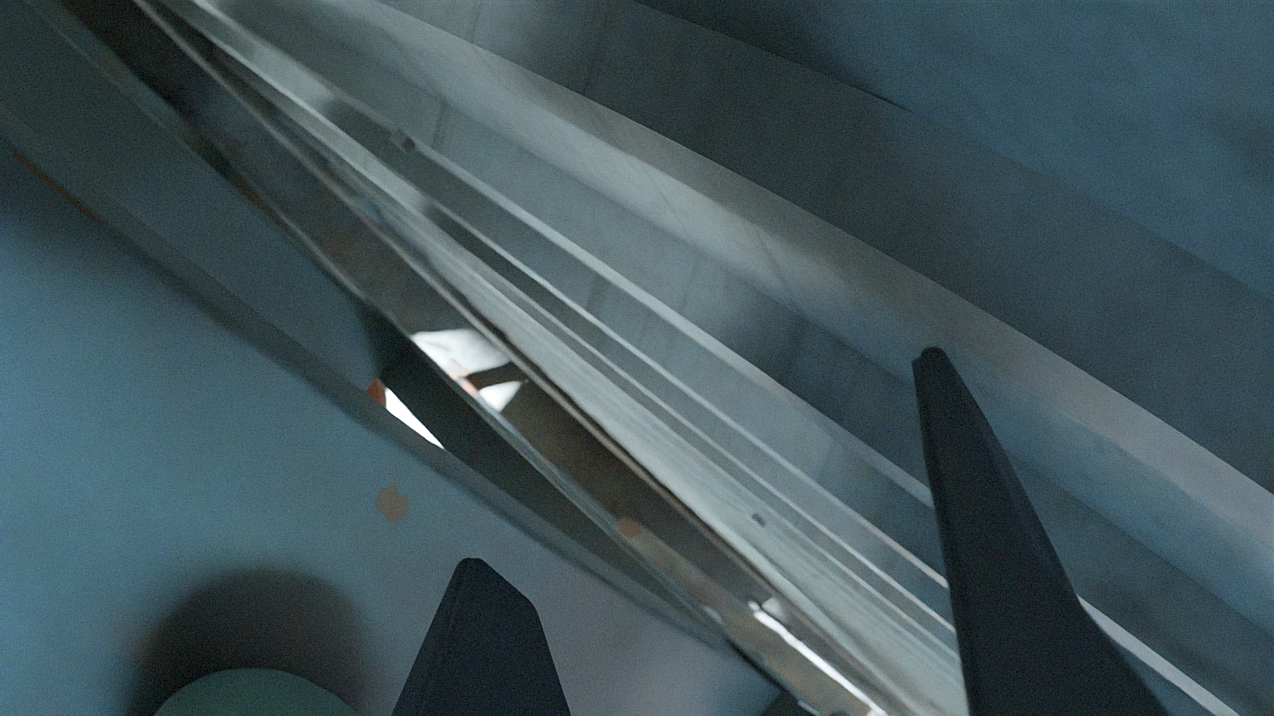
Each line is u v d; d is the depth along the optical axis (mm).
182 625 196
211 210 508
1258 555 114
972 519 73
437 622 114
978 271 95
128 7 845
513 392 1479
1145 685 54
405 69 289
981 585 68
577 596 286
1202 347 78
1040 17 70
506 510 251
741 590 2292
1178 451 84
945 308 103
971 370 150
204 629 200
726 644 420
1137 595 151
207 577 195
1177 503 125
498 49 150
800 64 109
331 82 343
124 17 848
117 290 152
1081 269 87
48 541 164
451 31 159
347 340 614
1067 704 56
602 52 133
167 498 179
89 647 181
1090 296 87
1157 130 69
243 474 189
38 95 409
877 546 361
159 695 200
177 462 177
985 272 95
